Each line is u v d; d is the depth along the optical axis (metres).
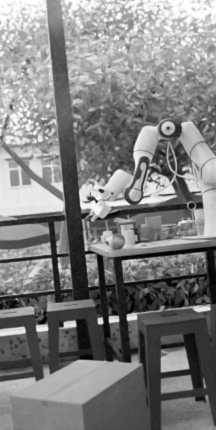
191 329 2.102
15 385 2.880
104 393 1.756
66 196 3.199
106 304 3.126
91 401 1.681
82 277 3.192
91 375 1.927
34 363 2.577
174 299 4.705
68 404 1.659
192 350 2.366
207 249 2.507
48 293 3.336
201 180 2.703
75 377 1.928
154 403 2.064
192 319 2.106
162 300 4.690
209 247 2.509
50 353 2.621
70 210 3.199
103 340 3.324
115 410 1.809
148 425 2.017
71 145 3.215
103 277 3.130
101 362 2.101
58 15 3.236
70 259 3.187
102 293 3.126
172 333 2.095
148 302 4.672
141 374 2.007
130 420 1.895
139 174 2.629
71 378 1.920
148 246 2.451
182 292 4.584
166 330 2.094
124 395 1.875
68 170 3.207
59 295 3.338
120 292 2.435
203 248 2.504
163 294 4.693
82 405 1.634
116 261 2.439
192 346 2.365
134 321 3.356
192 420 2.155
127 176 2.691
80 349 3.173
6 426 2.283
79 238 3.199
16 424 1.774
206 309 3.457
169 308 4.549
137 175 2.629
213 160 2.599
